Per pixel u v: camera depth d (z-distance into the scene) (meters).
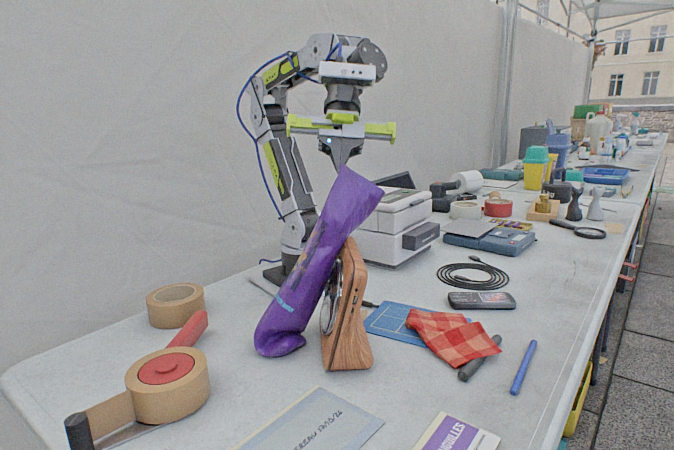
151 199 0.996
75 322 0.907
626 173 2.142
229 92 1.106
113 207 0.937
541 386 0.610
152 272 1.023
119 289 0.971
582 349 0.696
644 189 1.841
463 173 1.837
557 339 0.727
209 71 1.050
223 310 0.870
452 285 0.945
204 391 0.590
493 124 2.758
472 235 1.168
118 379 0.658
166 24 0.961
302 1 1.270
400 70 1.762
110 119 0.907
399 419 0.556
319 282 0.690
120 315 0.981
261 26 1.166
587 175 2.126
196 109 1.040
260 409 0.582
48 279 0.855
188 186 1.057
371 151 1.681
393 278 1.000
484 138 2.707
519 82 3.032
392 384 0.625
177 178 1.033
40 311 0.849
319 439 0.524
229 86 1.104
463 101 2.339
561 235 1.269
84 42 0.851
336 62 0.668
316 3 1.318
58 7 0.811
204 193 1.091
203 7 1.014
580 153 2.729
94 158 0.895
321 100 1.403
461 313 0.823
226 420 0.564
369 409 0.575
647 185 1.923
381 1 1.587
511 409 0.567
